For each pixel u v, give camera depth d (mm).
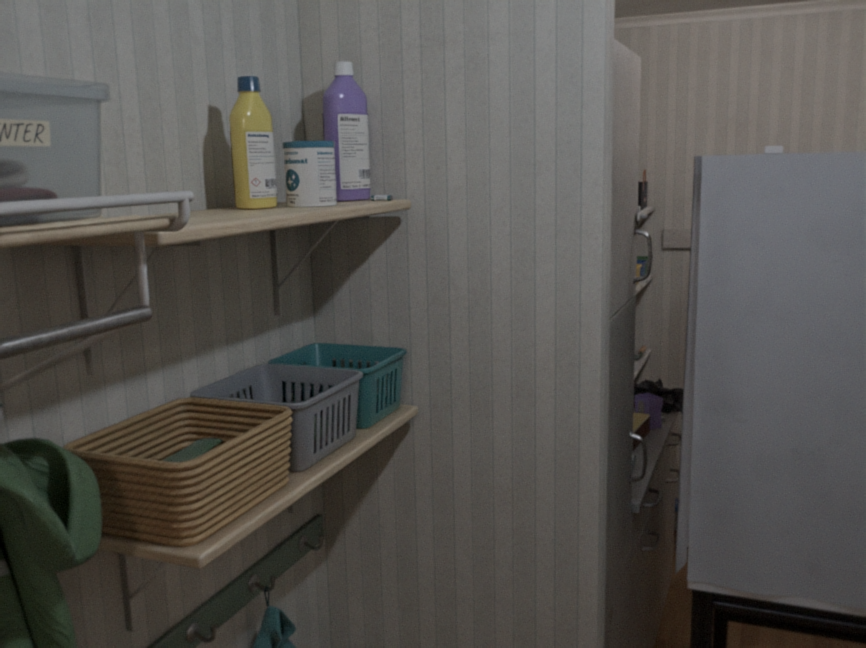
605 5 1483
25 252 1113
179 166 1391
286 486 1316
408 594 1865
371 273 1752
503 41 1561
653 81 3911
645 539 2691
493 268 1651
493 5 1556
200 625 1479
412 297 1727
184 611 1460
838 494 1837
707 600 2013
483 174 1623
